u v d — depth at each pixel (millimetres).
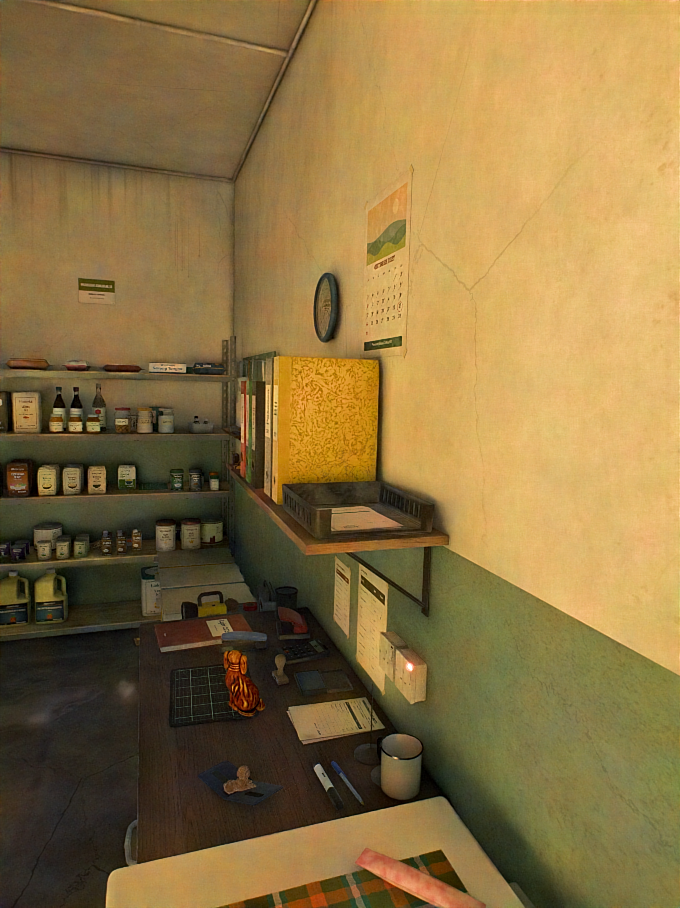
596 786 806
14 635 3384
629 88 740
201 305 3884
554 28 873
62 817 2120
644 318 722
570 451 849
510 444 988
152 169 3680
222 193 3850
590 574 813
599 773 800
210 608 2385
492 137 1029
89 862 1926
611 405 774
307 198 2177
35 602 3498
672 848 690
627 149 744
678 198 674
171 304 3823
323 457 1459
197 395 3939
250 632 1853
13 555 3380
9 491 3340
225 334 3955
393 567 1456
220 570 3169
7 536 3660
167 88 2679
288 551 2519
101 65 2498
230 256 3910
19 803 2185
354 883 859
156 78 2593
